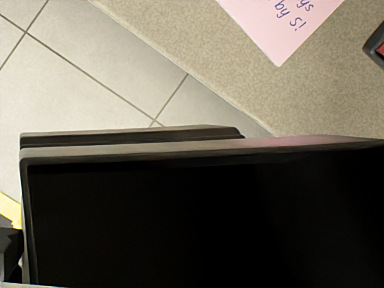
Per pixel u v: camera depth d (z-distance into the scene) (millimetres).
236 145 130
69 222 225
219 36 530
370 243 131
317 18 531
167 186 227
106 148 137
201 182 228
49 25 1424
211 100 1521
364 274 133
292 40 533
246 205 192
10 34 1416
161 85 1494
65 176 224
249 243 190
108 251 226
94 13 1433
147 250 227
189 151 123
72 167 155
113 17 516
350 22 544
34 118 1467
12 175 1490
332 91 556
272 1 522
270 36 529
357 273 136
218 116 1533
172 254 227
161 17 519
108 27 1445
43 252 224
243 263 194
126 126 1504
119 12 513
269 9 523
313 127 562
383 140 125
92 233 225
